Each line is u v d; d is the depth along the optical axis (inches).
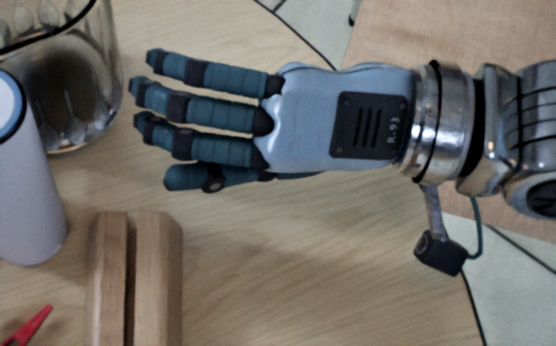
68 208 26.98
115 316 24.47
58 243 26.10
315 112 21.53
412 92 22.49
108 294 24.68
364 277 26.53
